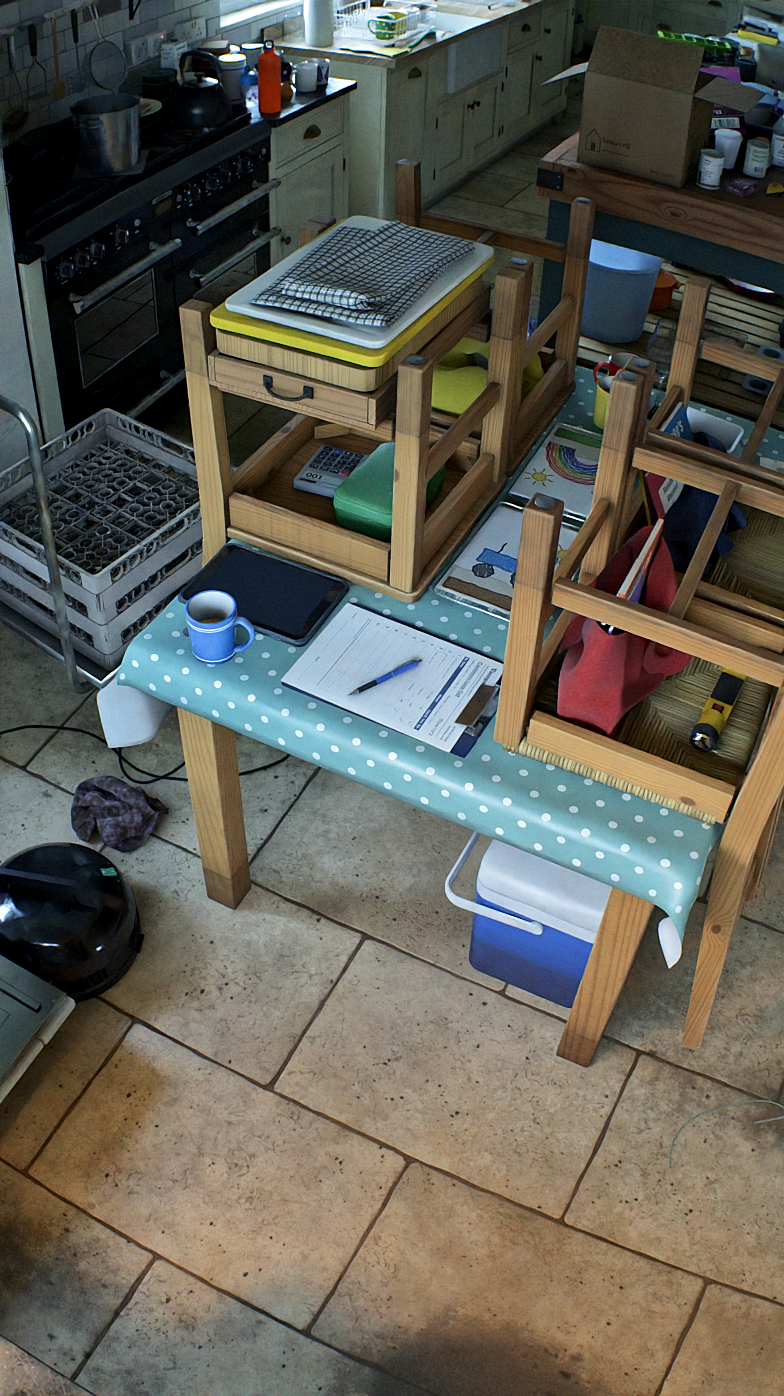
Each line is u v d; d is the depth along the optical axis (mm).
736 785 1646
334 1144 2063
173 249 3122
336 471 2179
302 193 3790
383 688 1835
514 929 2168
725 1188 1987
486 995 2301
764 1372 1710
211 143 3220
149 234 3103
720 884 1711
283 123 3429
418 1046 2217
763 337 3860
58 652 2709
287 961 2348
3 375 2822
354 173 4396
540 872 2085
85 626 2611
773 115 3527
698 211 3071
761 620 1880
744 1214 1945
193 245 3324
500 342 1982
